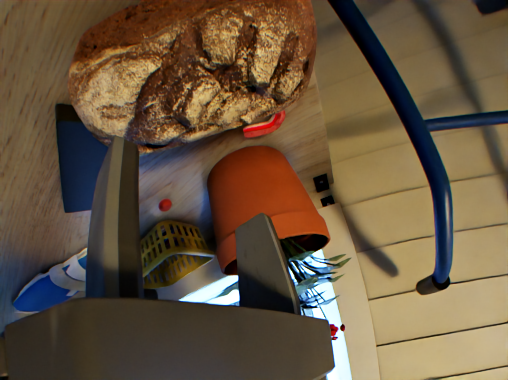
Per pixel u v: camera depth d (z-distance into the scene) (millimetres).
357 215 363
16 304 290
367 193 335
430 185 146
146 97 56
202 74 52
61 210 176
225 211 238
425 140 118
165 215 320
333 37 167
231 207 230
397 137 247
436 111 180
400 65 156
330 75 224
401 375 448
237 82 62
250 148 202
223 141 182
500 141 147
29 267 239
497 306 283
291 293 86
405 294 380
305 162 261
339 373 524
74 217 204
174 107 67
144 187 221
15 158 78
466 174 216
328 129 296
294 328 60
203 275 577
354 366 490
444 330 366
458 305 331
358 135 279
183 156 190
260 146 204
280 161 215
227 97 71
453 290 325
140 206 262
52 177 123
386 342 441
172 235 336
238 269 103
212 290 594
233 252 249
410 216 314
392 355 441
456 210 260
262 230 89
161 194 254
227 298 637
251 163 206
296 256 212
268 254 90
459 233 274
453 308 339
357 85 216
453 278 319
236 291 615
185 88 57
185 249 348
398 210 320
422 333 394
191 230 409
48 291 306
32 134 70
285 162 221
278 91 70
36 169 102
